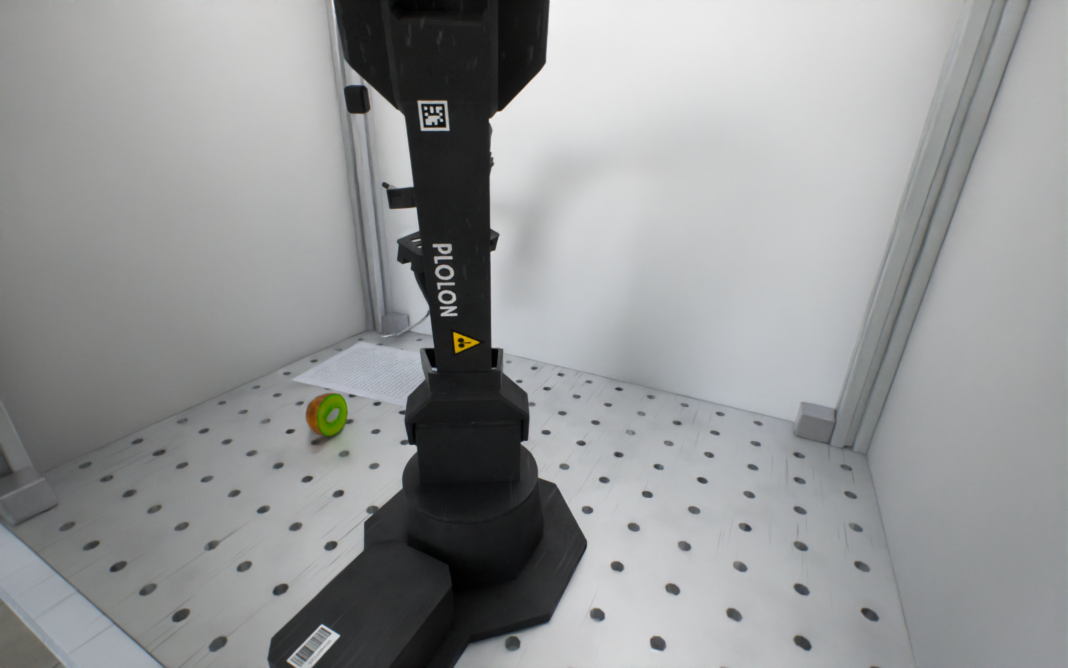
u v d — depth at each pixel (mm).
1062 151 310
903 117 499
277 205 735
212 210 652
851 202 545
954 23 459
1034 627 242
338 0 207
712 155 595
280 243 752
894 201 527
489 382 353
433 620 337
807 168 554
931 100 485
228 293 694
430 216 259
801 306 606
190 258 639
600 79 627
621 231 683
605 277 719
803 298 602
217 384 706
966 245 429
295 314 802
